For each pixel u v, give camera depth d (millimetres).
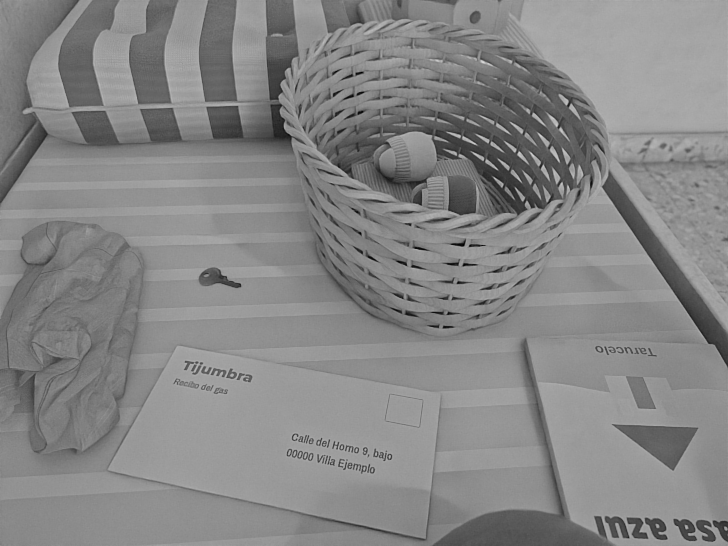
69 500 350
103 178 612
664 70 1158
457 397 416
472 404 412
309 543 336
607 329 470
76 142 647
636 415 397
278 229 556
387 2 872
